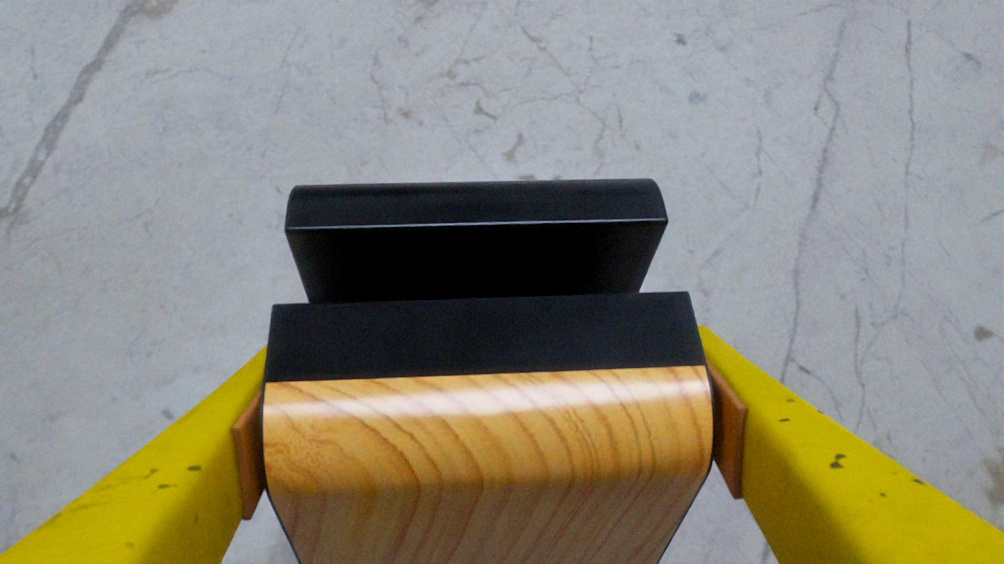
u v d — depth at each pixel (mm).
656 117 359
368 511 107
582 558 128
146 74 339
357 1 364
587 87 360
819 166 359
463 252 124
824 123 368
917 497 74
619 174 346
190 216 318
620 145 351
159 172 324
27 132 324
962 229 355
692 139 357
